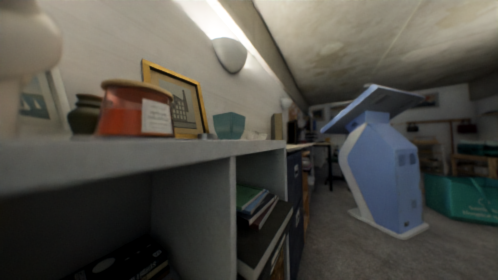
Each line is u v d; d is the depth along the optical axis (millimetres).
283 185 538
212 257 263
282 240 395
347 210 1333
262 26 1278
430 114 2996
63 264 312
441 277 677
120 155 112
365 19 1266
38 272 285
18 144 75
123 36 421
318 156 3312
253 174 623
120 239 398
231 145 242
